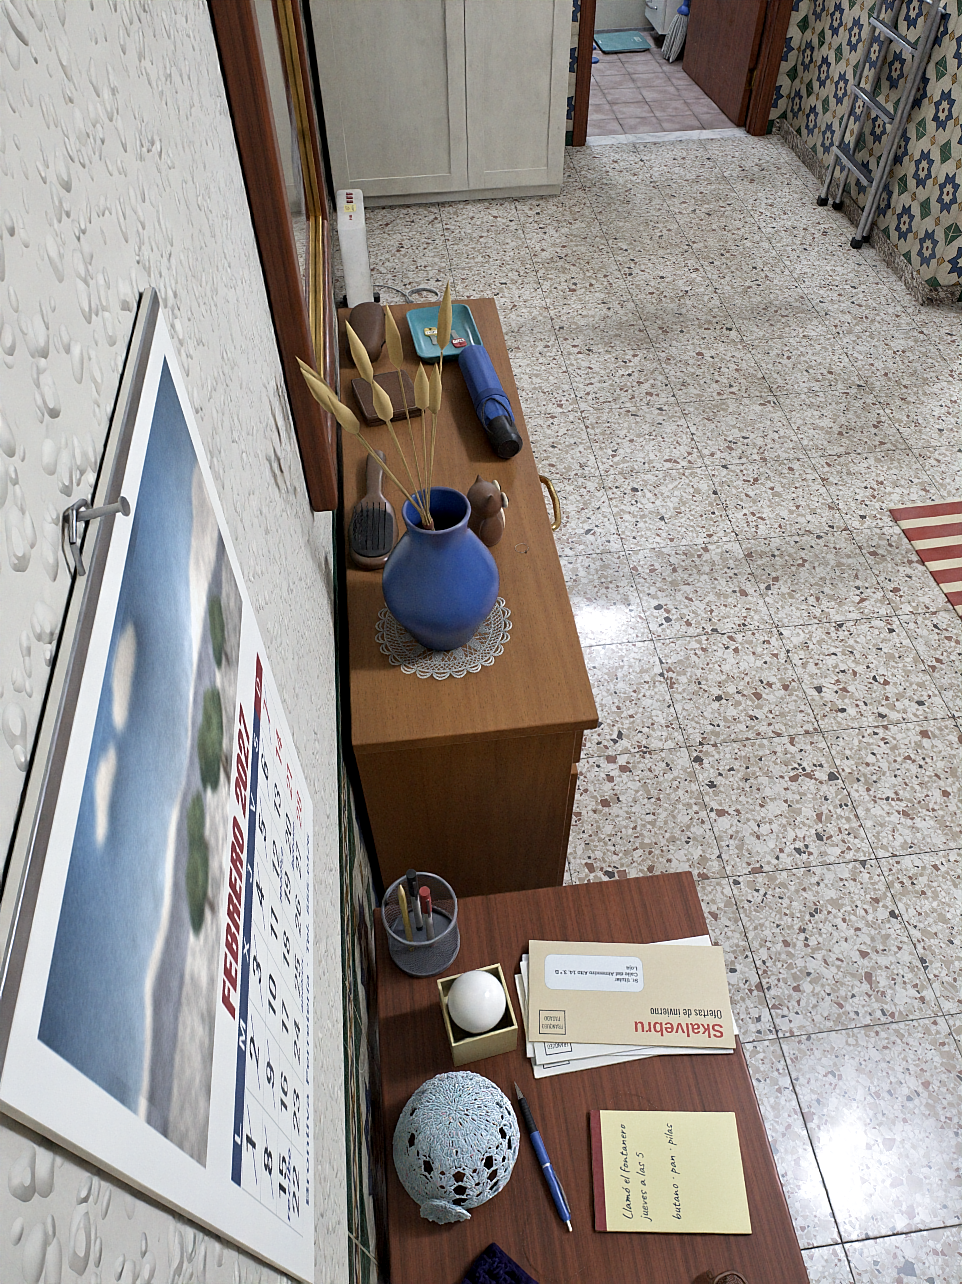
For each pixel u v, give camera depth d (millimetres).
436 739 1014
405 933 997
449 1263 844
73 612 251
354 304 3164
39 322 255
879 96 3522
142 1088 260
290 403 848
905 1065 1673
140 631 302
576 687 1050
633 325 3307
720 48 4495
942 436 2872
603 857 1951
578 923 1055
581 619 2391
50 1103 201
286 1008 496
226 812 401
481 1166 837
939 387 3042
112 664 272
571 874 1927
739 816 2011
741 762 2101
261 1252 382
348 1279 660
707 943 1030
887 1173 1561
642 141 4363
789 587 2457
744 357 3167
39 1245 201
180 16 499
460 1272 839
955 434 2878
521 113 3692
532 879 1346
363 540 1180
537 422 2940
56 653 244
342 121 3628
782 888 1901
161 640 326
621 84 4849
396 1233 860
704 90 4744
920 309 3360
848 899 1884
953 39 3043
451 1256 847
